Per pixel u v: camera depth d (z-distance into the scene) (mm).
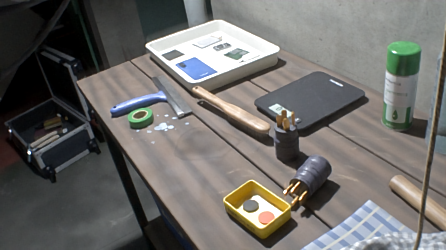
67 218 1908
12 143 2582
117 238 1757
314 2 1007
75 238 1790
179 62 1225
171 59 1254
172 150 863
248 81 1068
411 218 611
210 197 726
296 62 1119
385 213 628
